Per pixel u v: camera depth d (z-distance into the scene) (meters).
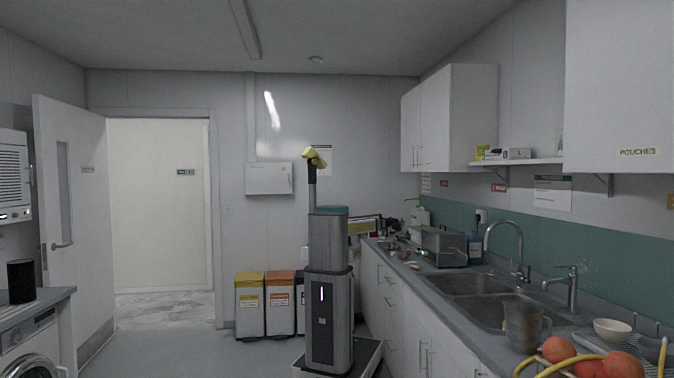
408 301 2.073
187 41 2.564
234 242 3.444
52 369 1.808
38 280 2.572
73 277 2.663
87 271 2.869
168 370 2.746
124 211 4.452
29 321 1.715
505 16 2.136
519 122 2.021
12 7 2.015
